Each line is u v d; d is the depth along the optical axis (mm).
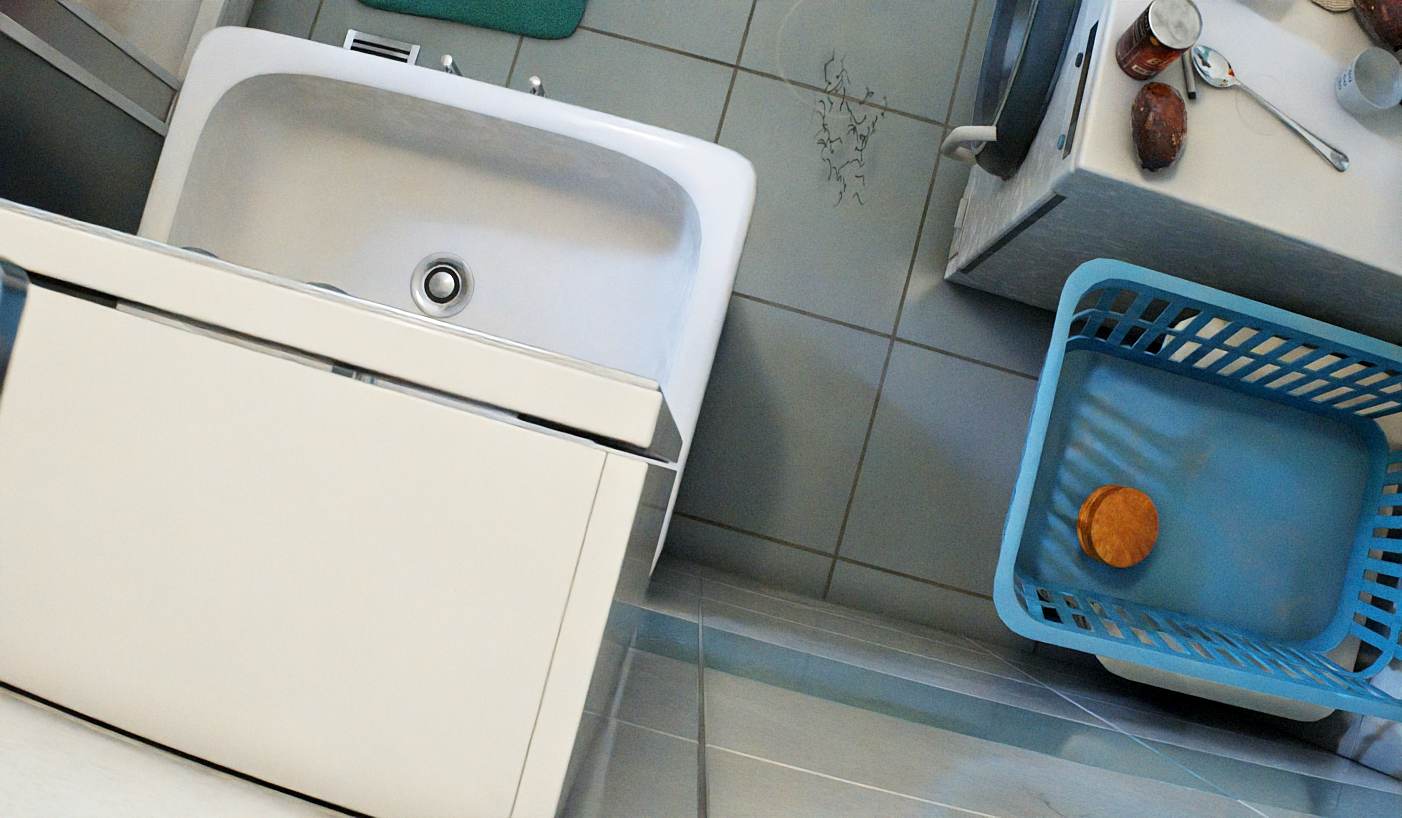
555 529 424
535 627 422
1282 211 1390
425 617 423
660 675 917
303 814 408
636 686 844
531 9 2251
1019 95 1660
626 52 2256
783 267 2237
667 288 1504
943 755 888
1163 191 1392
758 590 1976
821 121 2249
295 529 424
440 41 2258
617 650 658
